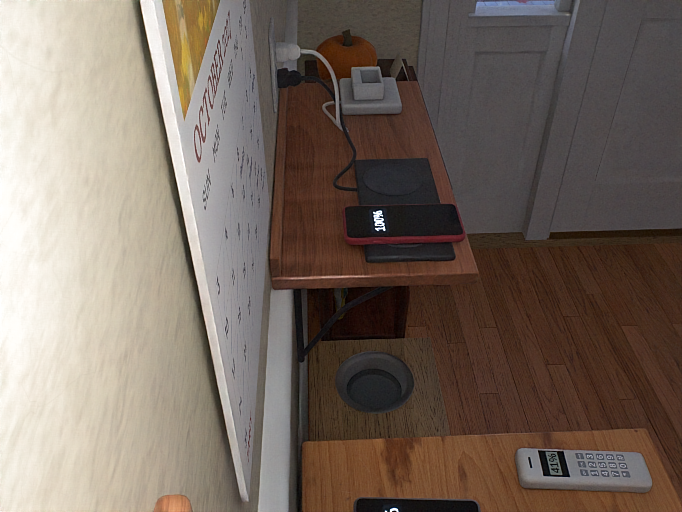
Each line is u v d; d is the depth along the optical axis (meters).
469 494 0.793
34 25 0.137
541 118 2.175
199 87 0.250
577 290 2.237
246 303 0.373
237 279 0.338
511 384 1.919
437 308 2.168
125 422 0.193
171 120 0.208
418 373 1.523
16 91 0.128
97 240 0.173
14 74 0.128
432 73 1.978
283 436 0.628
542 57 2.049
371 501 0.775
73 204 0.156
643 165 2.260
